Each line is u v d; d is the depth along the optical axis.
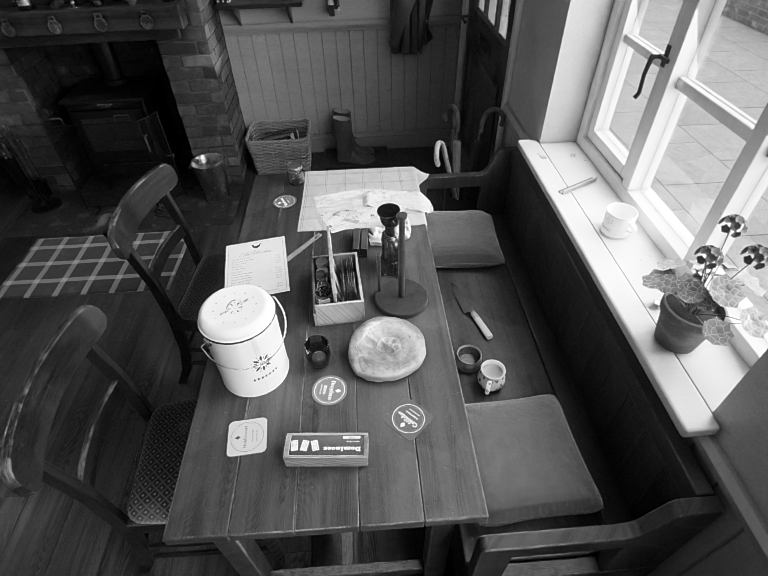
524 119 2.073
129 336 2.390
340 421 1.180
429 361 1.310
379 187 1.965
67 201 3.298
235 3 2.887
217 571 1.607
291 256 1.644
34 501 1.789
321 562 1.623
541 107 1.870
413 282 1.515
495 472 1.266
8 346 2.356
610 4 1.572
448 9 3.131
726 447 0.976
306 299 1.496
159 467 1.368
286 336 1.386
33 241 2.988
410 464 1.095
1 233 3.059
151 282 1.722
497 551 1.024
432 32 3.225
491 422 1.372
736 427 0.945
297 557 1.635
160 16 2.527
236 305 1.139
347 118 3.395
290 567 1.613
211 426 1.176
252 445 1.135
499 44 2.371
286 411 1.203
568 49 1.665
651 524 1.008
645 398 1.156
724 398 0.974
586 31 1.627
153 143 3.160
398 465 1.094
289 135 3.414
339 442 1.092
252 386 1.207
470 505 1.025
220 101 3.013
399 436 1.147
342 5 3.074
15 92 2.884
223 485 1.067
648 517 1.018
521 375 1.618
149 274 1.699
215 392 1.249
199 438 1.153
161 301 1.792
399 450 1.121
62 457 1.919
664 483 1.119
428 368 1.292
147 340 2.369
